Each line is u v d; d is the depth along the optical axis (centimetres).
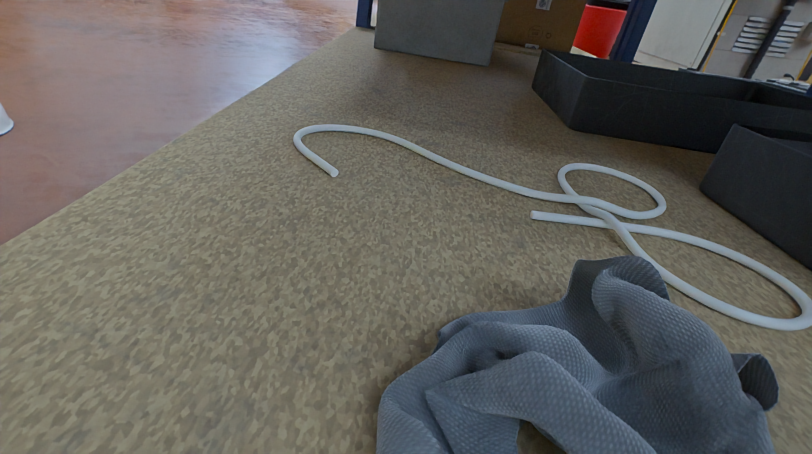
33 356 19.1
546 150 55.4
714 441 16.4
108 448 16.2
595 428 14.8
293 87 64.1
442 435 17.3
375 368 21.2
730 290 32.3
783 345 27.5
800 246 37.6
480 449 16.9
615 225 36.2
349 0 490.0
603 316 21.7
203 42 168.3
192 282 24.6
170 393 18.4
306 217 32.5
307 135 47.5
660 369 18.8
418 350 22.6
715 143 64.8
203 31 188.8
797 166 38.9
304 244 29.4
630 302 20.3
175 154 38.7
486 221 36.1
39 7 177.5
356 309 24.6
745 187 43.8
